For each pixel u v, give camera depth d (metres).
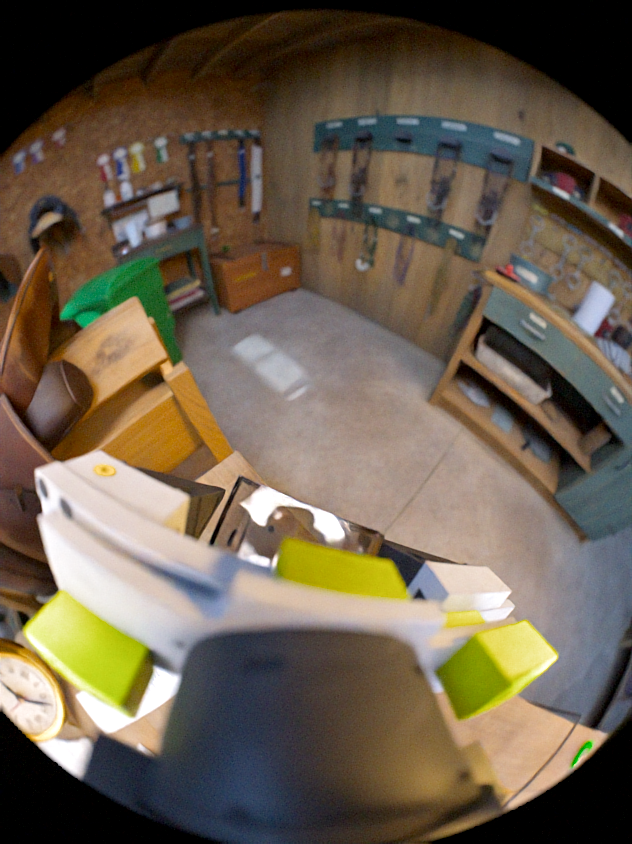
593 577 0.667
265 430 1.221
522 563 0.826
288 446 1.175
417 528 0.964
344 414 1.299
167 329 1.294
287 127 0.868
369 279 1.629
